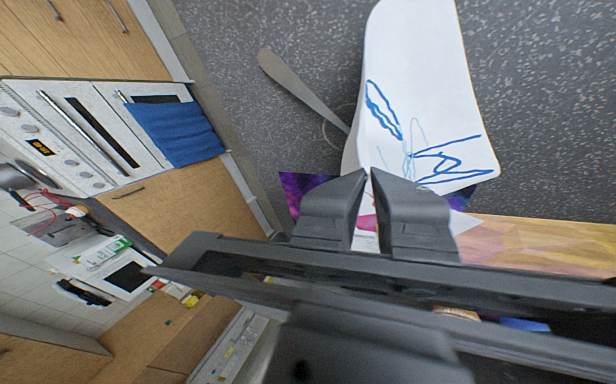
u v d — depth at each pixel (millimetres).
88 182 801
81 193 784
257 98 186
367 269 57
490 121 134
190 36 168
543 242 181
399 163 168
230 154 1517
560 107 117
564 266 190
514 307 61
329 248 65
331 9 124
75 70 740
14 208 971
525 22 100
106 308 1331
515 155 142
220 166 1380
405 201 68
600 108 112
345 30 128
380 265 58
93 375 1072
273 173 251
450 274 52
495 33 106
